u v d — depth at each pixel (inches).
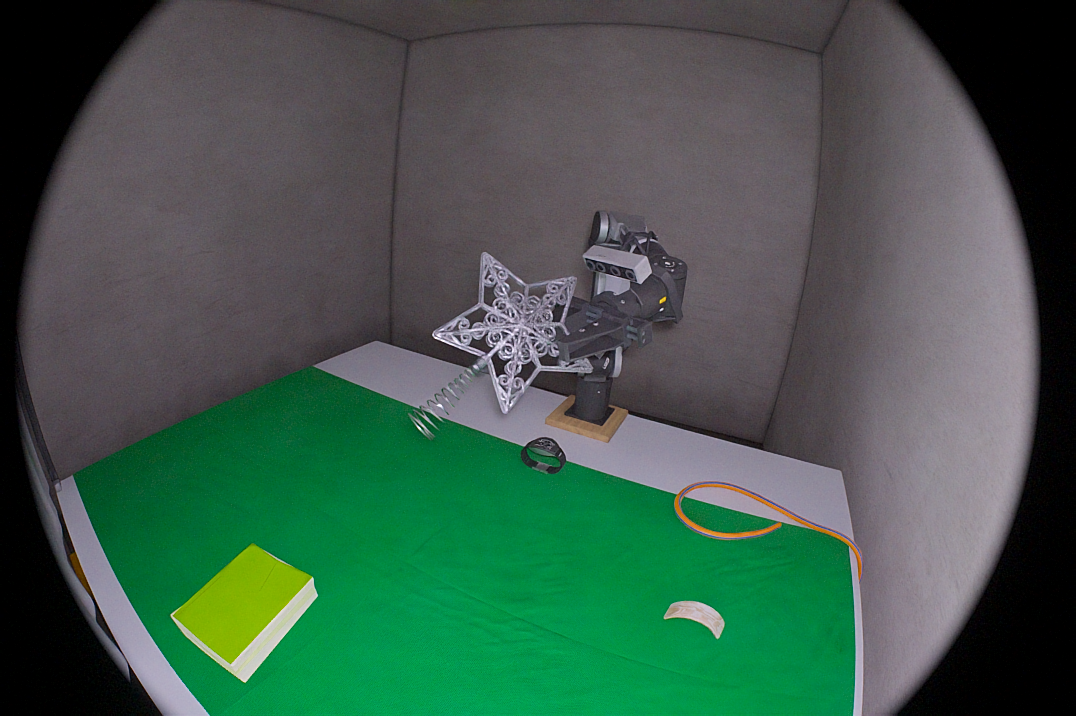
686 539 26.73
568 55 94.63
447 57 106.61
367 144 110.34
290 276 99.56
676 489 31.92
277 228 92.01
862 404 41.04
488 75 104.13
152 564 17.72
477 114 108.84
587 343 21.79
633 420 41.62
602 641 19.35
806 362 75.06
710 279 98.50
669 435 39.40
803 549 25.08
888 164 37.46
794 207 85.21
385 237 128.33
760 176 86.49
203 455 28.67
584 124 99.18
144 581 16.34
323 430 34.96
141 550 18.27
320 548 23.13
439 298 130.05
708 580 23.23
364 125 106.88
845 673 15.02
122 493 21.92
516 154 108.27
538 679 17.08
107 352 57.30
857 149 50.32
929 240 27.32
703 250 97.24
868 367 41.30
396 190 125.62
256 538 22.55
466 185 116.32
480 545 25.46
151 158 56.39
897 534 24.38
